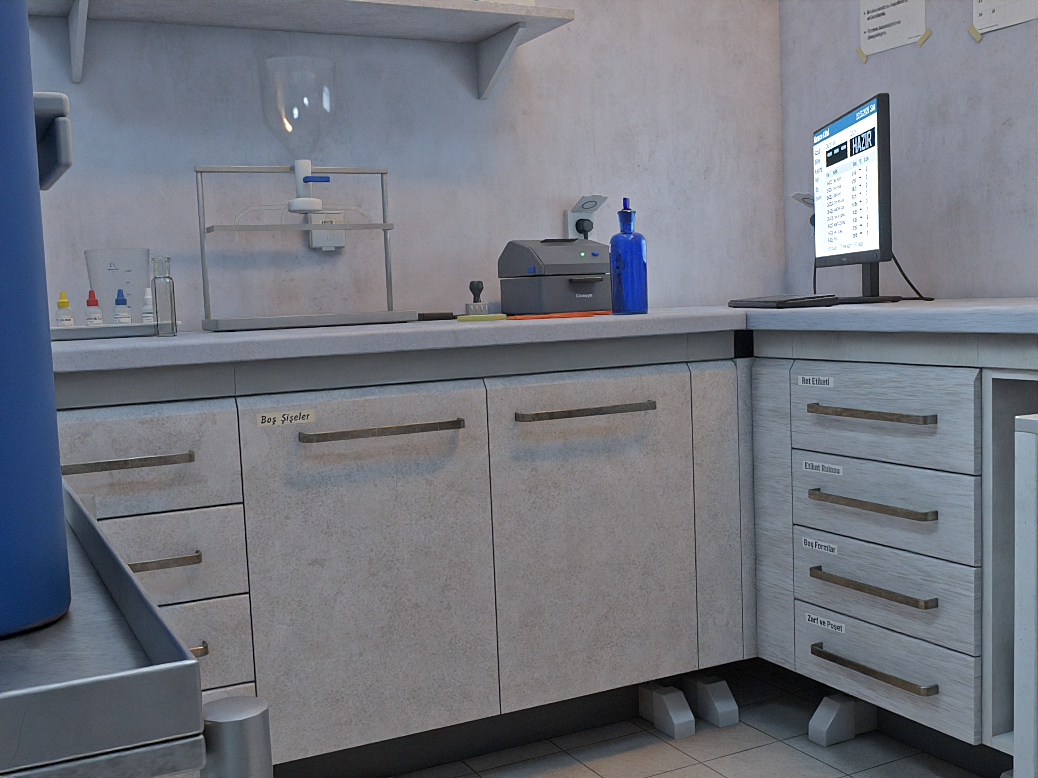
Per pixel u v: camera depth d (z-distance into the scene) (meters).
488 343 2.007
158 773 0.357
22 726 0.338
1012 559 1.855
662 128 2.895
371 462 1.958
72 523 0.707
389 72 2.554
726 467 2.307
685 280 2.956
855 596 2.096
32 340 0.484
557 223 2.774
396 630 1.999
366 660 1.976
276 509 1.887
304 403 1.898
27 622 0.482
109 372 1.760
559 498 2.133
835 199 2.554
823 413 2.088
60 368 1.687
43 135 0.615
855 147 2.374
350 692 1.966
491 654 2.088
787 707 2.509
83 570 0.602
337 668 1.953
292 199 2.260
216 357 1.792
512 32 2.479
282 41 2.440
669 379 2.230
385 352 1.966
